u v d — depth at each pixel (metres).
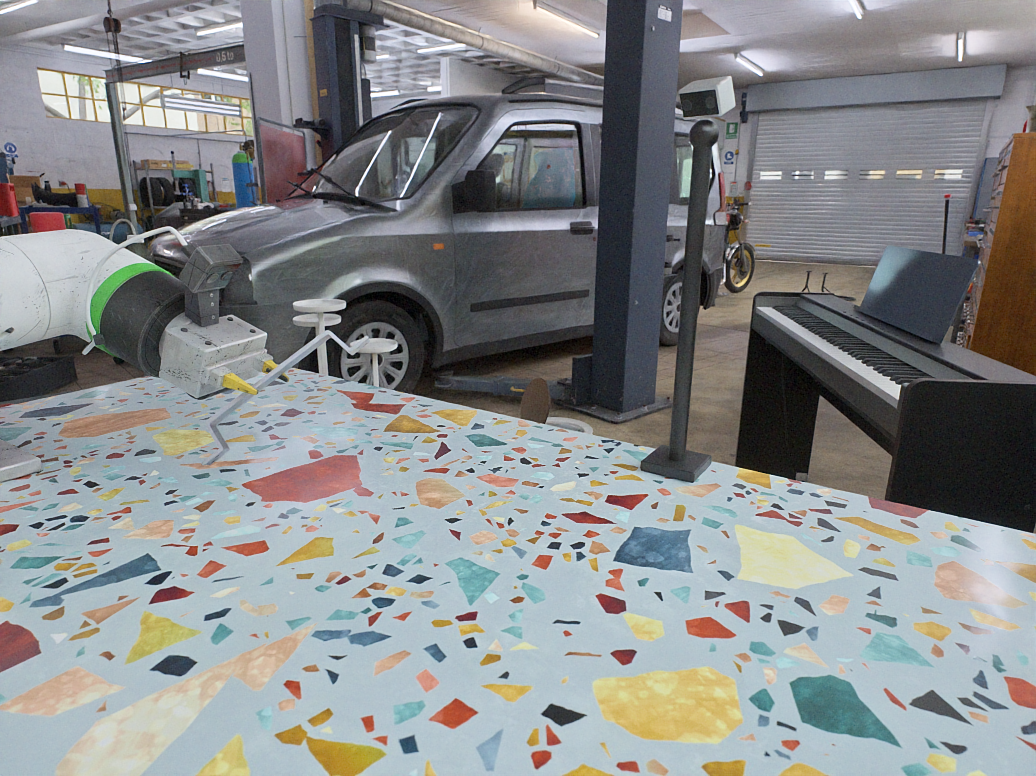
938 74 10.326
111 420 0.833
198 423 0.825
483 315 3.791
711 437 3.213
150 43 11.166
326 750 0.341
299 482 0.659
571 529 0.572
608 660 0.410
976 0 6.822
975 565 0.522
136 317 0.621
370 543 0.545
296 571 0.503
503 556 0.527
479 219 3.593
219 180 14.617
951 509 1.356
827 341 1.899
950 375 1.435
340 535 0.557
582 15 7.759
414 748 0.343
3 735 0.348
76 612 0.451
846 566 0.519
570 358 4.763
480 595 0.475
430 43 10.801
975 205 10.105
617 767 0.333
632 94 3.075
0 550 0.528
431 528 0.571
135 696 0.376
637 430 3.299
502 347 3.997
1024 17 7.423
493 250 3.683
